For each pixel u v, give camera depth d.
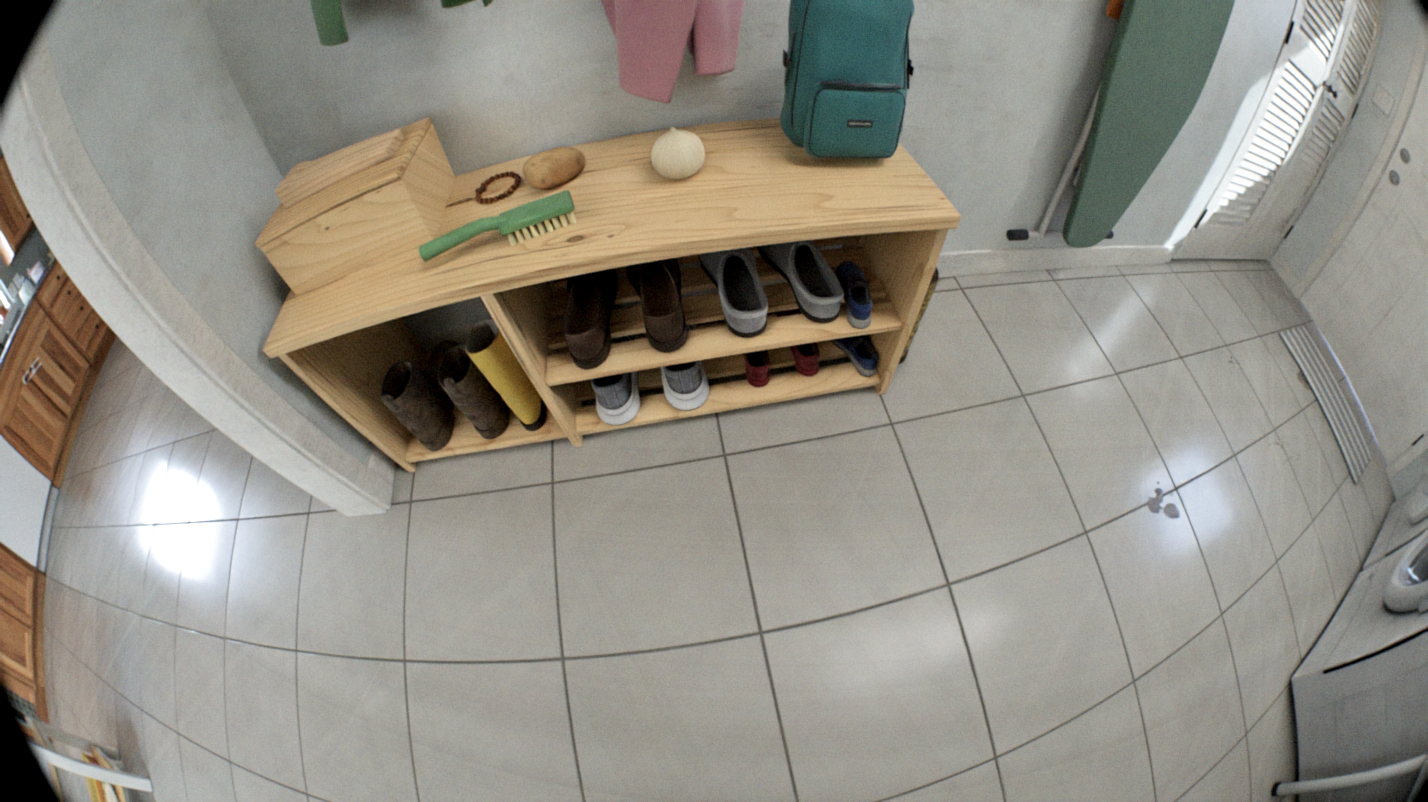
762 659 0.701
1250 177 0.907
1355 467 0.722
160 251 0.297
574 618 0.738
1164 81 0.585
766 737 0.630
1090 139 0.744
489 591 0.758
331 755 0.534
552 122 0.672
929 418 0.936
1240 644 0.575
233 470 0.874
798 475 0.878
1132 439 0.884
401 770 0.550
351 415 0.694
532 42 0.549
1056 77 0.691
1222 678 0.547
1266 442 0.842
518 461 0.903
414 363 0.949
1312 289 1.098
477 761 0.583
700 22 0.503
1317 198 0.923
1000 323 1.074
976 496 0.839
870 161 0.650
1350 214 0.741
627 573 0.783
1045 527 0.794
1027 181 0.925
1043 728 0.588
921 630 0.713
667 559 0.797
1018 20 0.592
